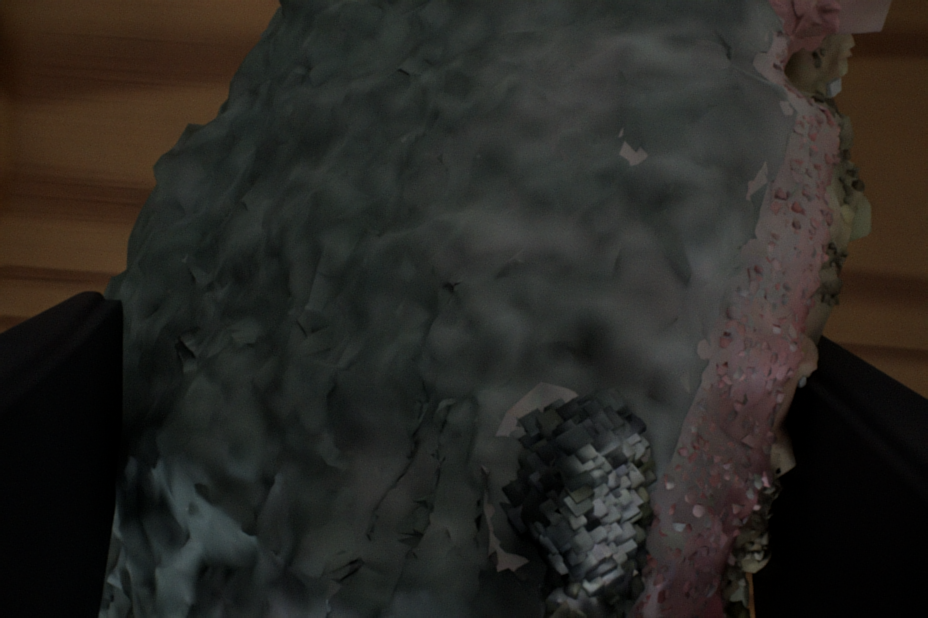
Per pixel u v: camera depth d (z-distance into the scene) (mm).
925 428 94
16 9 194
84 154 193
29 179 193
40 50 194
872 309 195
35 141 193
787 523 108
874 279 195
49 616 101
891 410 97
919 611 84
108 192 193
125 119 194
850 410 99
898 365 195
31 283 192
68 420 103
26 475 95
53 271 192
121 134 193
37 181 193
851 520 95
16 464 93
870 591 91
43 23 194
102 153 193
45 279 192
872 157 196
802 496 104
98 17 194
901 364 195
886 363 194
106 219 193
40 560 99
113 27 194
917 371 195
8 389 95
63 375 101
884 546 89
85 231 193
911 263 195
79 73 194
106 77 194
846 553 96
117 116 194
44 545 99
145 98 194
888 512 89
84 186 193
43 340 104
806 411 104
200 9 195
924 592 83
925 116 196
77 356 104
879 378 104
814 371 107
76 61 194
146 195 193
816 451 102
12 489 93
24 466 95
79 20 194
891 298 195
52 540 101
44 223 193
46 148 193
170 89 194
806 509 104
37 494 98
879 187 196
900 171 196
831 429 99
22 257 192
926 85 196
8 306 192
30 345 102
